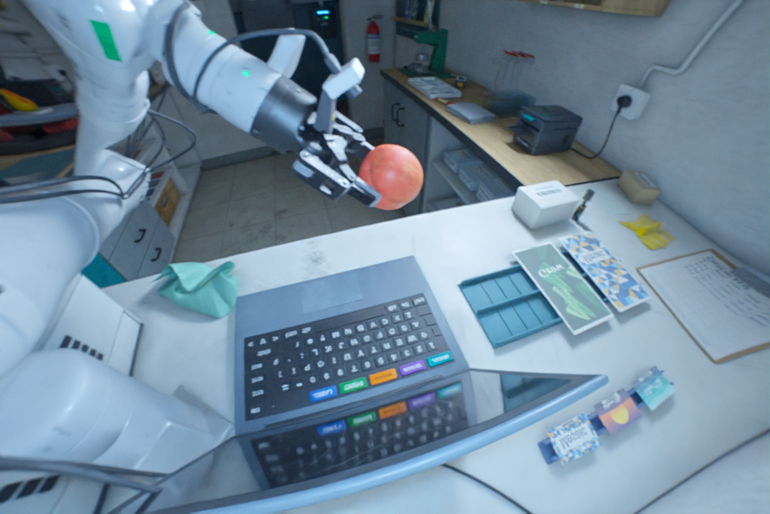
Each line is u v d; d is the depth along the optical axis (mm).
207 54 214
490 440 130
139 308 449
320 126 285
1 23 1198
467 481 287
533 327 416
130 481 132
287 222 1975
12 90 1079
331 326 408
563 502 261
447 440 139
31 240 159
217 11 1663
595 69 733
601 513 249
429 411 207
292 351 383
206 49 212
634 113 635
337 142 311
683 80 529
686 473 266
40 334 144
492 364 383
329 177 270
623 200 652
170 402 268
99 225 246
